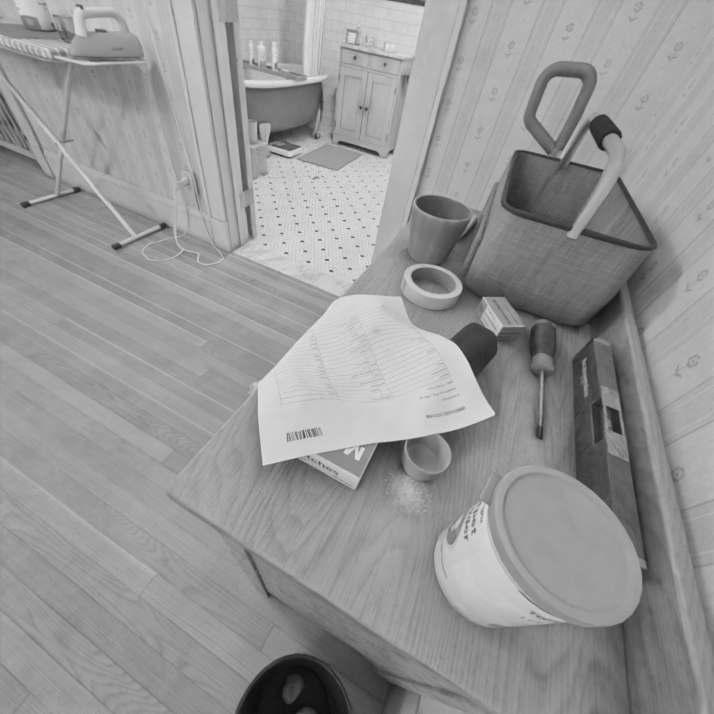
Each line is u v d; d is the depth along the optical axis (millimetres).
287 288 1812
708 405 330
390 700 747
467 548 224
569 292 488
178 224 2039
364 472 328
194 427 1186
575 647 253
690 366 374
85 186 2234
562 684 238
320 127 4035
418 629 249
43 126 1677
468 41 957
